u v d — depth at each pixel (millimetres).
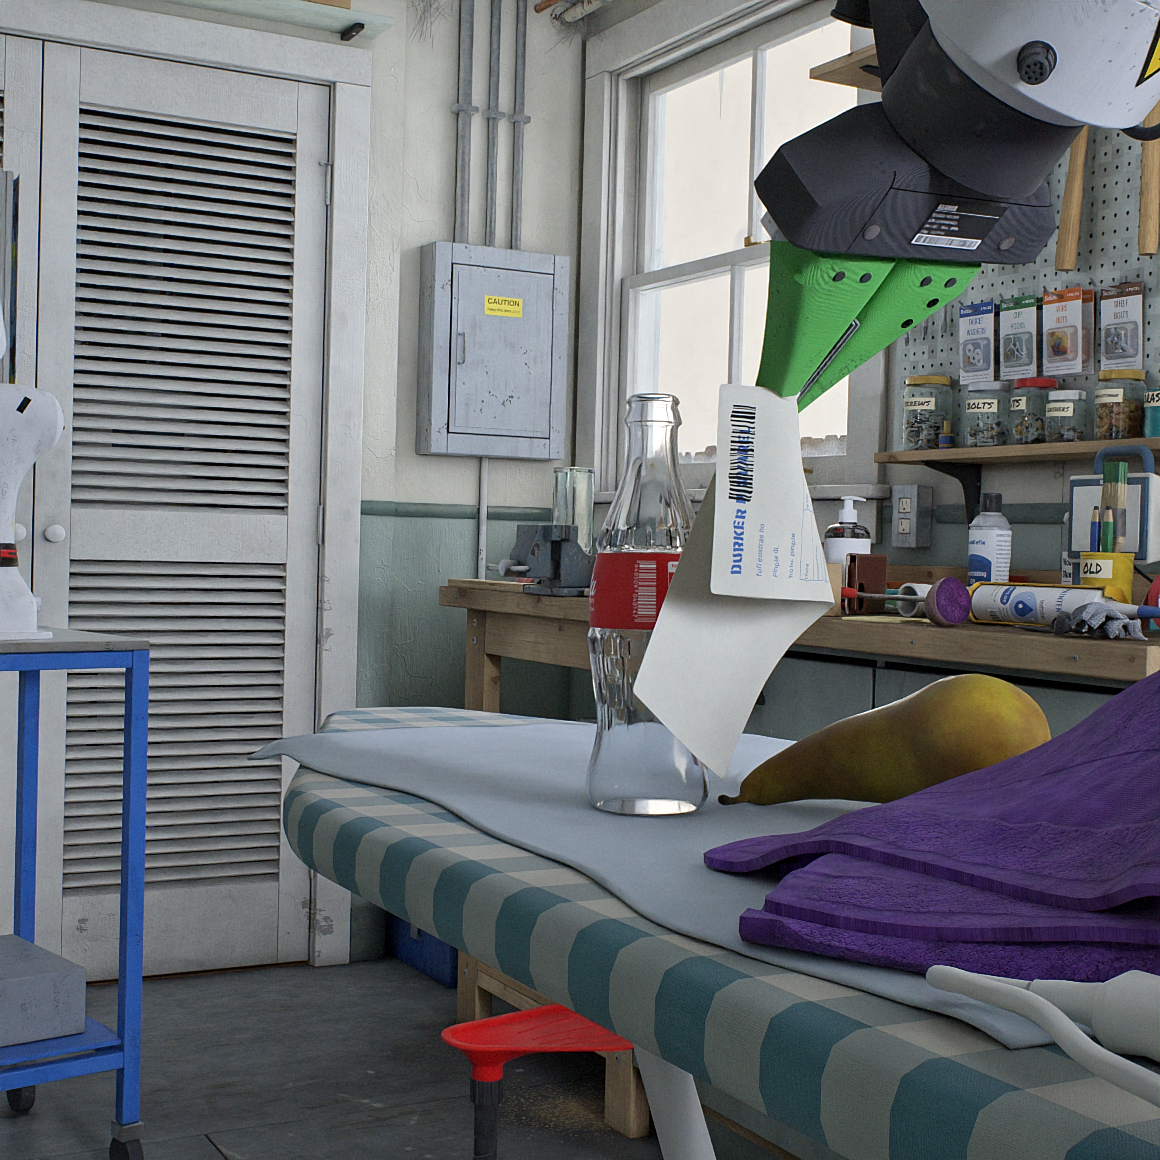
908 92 540
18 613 2531
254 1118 2891
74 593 3670
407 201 4069
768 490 625
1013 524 2912
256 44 3788
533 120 4224
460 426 4047
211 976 3812
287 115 3851
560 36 4253
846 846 520
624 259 4199
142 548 3722
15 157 3570
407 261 4073
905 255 573
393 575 4080
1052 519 2821
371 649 3983
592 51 4218
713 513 657
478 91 4150
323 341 3915
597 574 707
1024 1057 380
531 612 3074
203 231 3784
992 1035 391
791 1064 404
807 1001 422
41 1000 2565
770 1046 413
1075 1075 368
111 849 3721
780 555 629
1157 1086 321
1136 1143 326
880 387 3206
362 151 3916
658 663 635
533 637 3175
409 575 4099
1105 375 2603
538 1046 2006
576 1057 3284
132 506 3729
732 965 457
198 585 3787
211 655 3804
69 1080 3064
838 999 425
